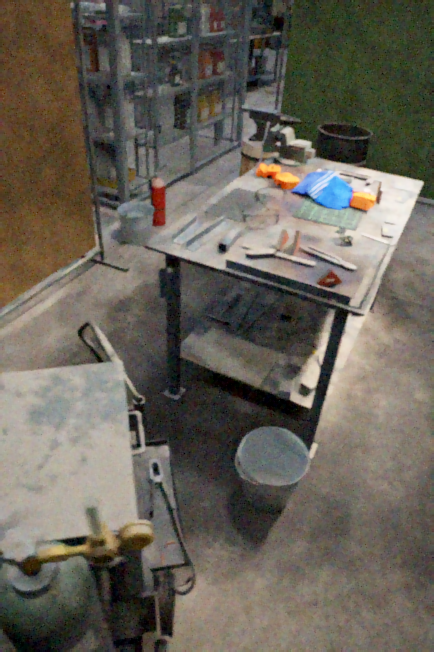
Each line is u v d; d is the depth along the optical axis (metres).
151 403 2.385
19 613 0.731
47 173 2.668
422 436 2.289
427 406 2.452
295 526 1.888
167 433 2.238
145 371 2.567
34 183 2.609
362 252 1.924
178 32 4.094
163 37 4.144
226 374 2.219
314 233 2.039
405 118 4.067
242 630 1.570
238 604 1.639
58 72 2.488
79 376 1.407
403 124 4.101
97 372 1.424
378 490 2.037
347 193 2.321
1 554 0.972
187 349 2.365
